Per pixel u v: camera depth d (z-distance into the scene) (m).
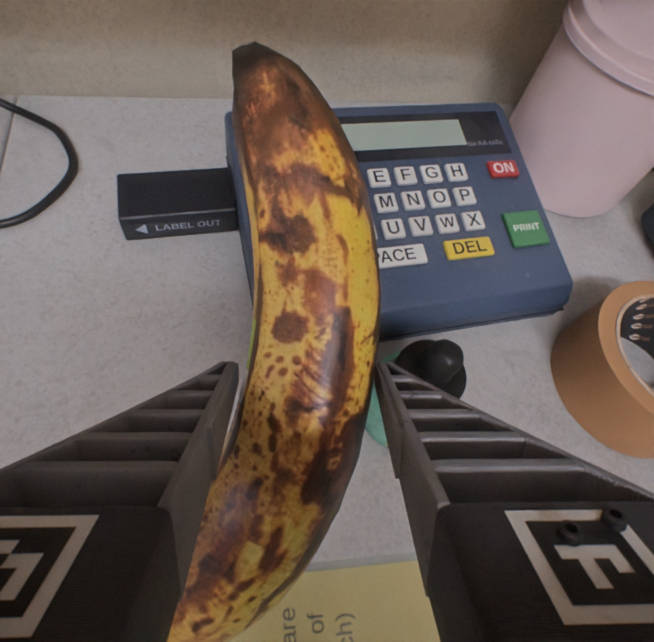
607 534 0.067
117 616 0.055
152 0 0.337
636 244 0.375
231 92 0.411
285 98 0.116
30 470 0.079
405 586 0.231
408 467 0.094
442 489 0.076
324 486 0.113
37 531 0.065
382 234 0.287
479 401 0.287
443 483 0.084
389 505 0.250
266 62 0.119
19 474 0.080
